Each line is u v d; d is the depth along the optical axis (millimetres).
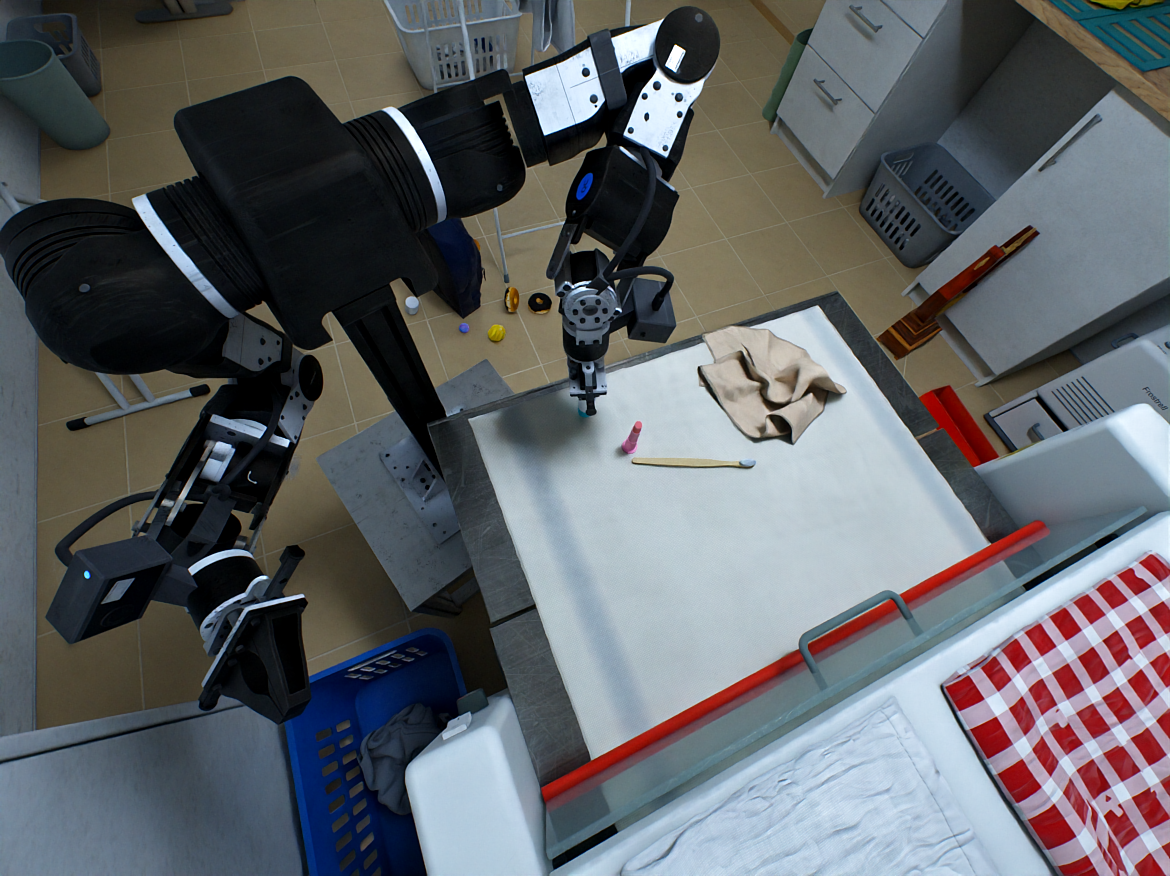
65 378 1528
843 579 658
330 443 1524
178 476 443
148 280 323
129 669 1228
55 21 2006
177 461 433
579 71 414
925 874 367
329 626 1313
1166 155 1205
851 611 543
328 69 2272
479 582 613
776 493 702
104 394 1519
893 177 1975
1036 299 1567
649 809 530
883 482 725
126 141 1965
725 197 2169
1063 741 418
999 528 714
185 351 376
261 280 373
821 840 369
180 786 766
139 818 679
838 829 374
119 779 671
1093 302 1435
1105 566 497
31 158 1841
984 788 404
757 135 2377
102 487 1404
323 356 1648
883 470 733
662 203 461
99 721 673
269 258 351
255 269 364
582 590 620
